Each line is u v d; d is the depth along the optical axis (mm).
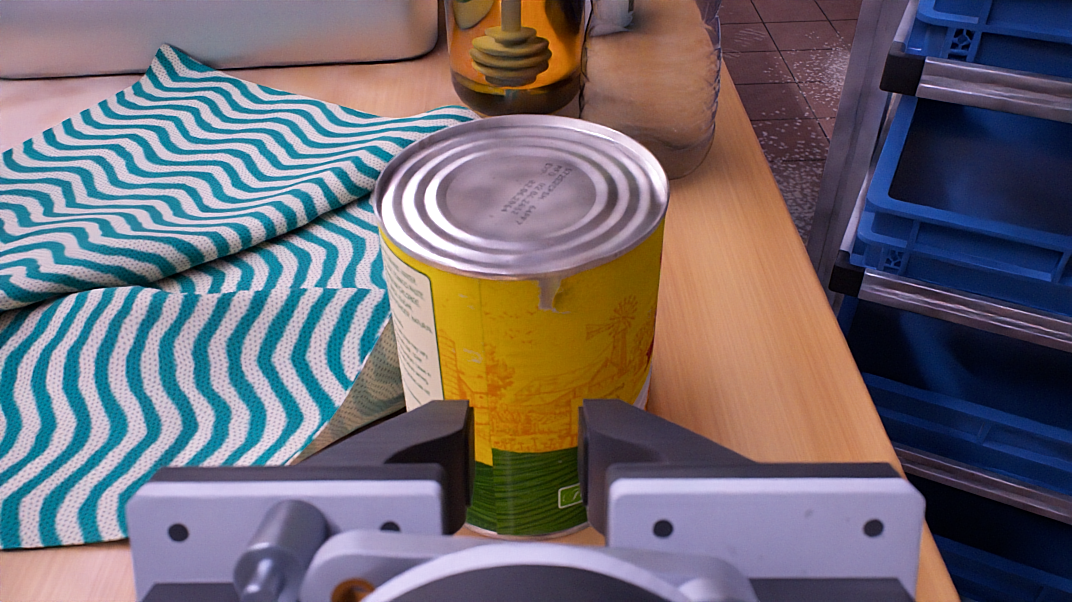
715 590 102
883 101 812
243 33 498
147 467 289
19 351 322
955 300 708
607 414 186
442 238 215
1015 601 901
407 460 167
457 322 215
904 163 866
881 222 718
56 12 483
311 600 106
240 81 499
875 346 937
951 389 888
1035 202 811
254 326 317
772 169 2098
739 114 463
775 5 2837
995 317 709
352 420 275
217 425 302
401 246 210
